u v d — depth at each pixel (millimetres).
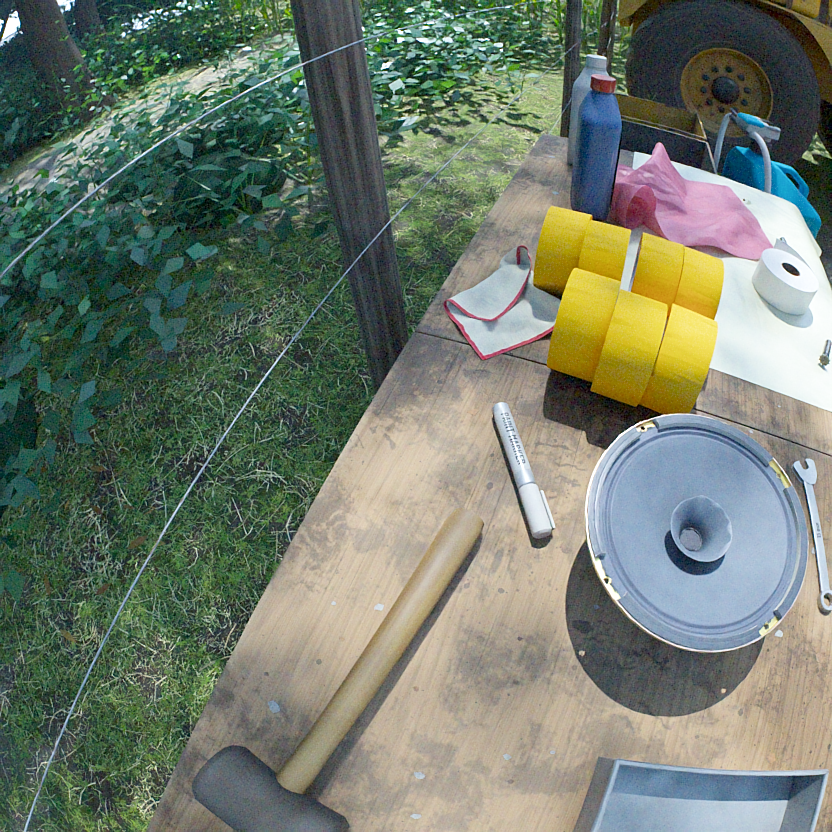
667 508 354
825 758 239
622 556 313
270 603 379
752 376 492
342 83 462
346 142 532
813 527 370
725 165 1560
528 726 310
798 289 518
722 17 1601
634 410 475
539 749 297
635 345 401
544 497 413
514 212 712
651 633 274
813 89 1639
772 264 551
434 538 393
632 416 471
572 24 1777
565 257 503
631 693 315
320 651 354
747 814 228
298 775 262
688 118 1900
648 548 328
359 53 446
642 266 465
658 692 312
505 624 361
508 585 380
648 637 341
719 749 272
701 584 308
